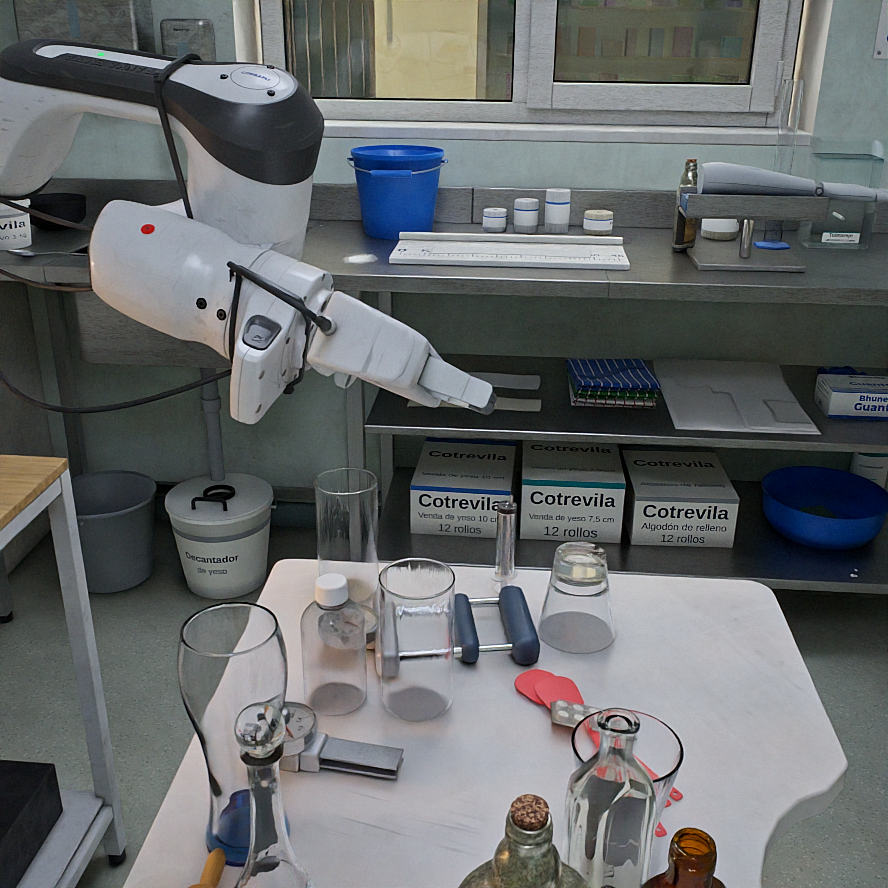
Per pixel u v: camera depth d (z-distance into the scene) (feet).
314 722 2.853
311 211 8.222
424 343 2.060
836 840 5.870
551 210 7.720
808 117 7.880
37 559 8.852
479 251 6.916
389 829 2.648
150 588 8.416
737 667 3.336
